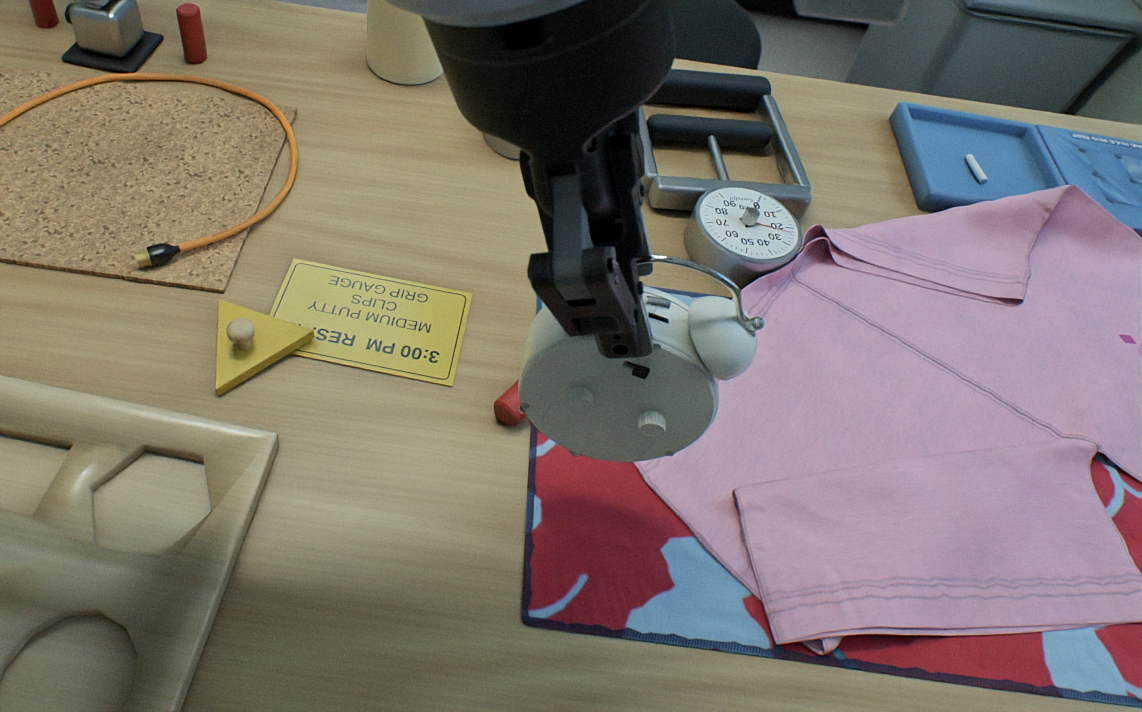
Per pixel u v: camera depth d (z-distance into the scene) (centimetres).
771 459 49.7
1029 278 63.0
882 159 71.7
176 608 39.5
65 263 54.3
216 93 68.6
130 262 54.9
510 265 58.7
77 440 44.8
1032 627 44.3
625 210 28.3
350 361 51.6
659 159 68.6
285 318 53.4
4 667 37.6
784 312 57.9
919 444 51.5
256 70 71.3
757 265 57.5
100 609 39.1
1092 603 45.5
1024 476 49.3
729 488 48.1
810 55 224.3
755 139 68.9
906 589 43.9
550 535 45.2
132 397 48.5
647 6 23.3
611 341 32.3
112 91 66.8
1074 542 48.0
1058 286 62.7
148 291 53.9
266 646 40.0
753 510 46.3
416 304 55.2
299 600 41.6
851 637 43.1
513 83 23.6
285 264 56.7
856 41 231.9
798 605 43.2
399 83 71.9
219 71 70.7
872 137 73.8
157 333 51.7
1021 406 54.4
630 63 23.7
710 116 73.4
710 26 137.9
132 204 58.5
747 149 70.7
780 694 40.9
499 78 23.7
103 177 60.0
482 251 59.4
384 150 65.8
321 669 39.6
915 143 70.2
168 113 65.6
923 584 44.3
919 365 55.9
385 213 61.0
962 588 44.9
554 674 40.5
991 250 64.3
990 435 52.5
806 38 230.2
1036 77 144.9
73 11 66.6
